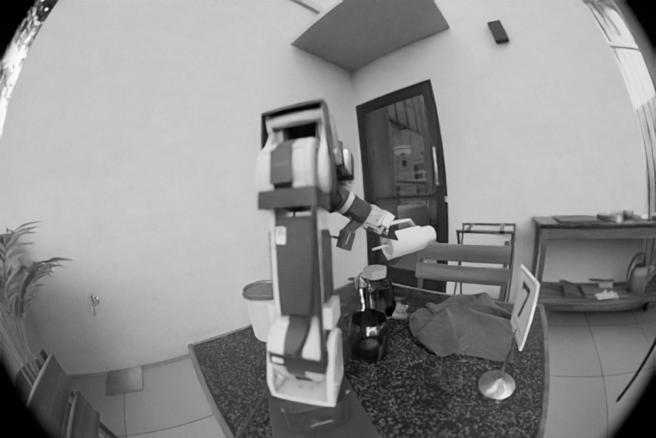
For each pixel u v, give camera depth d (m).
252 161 1.562
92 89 0.643
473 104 1.456
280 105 1.724
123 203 0.913
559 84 0.827
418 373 0.268
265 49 1.576
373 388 0.253
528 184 1.215
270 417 0.193
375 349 0.325
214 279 1.335
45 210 0.477
